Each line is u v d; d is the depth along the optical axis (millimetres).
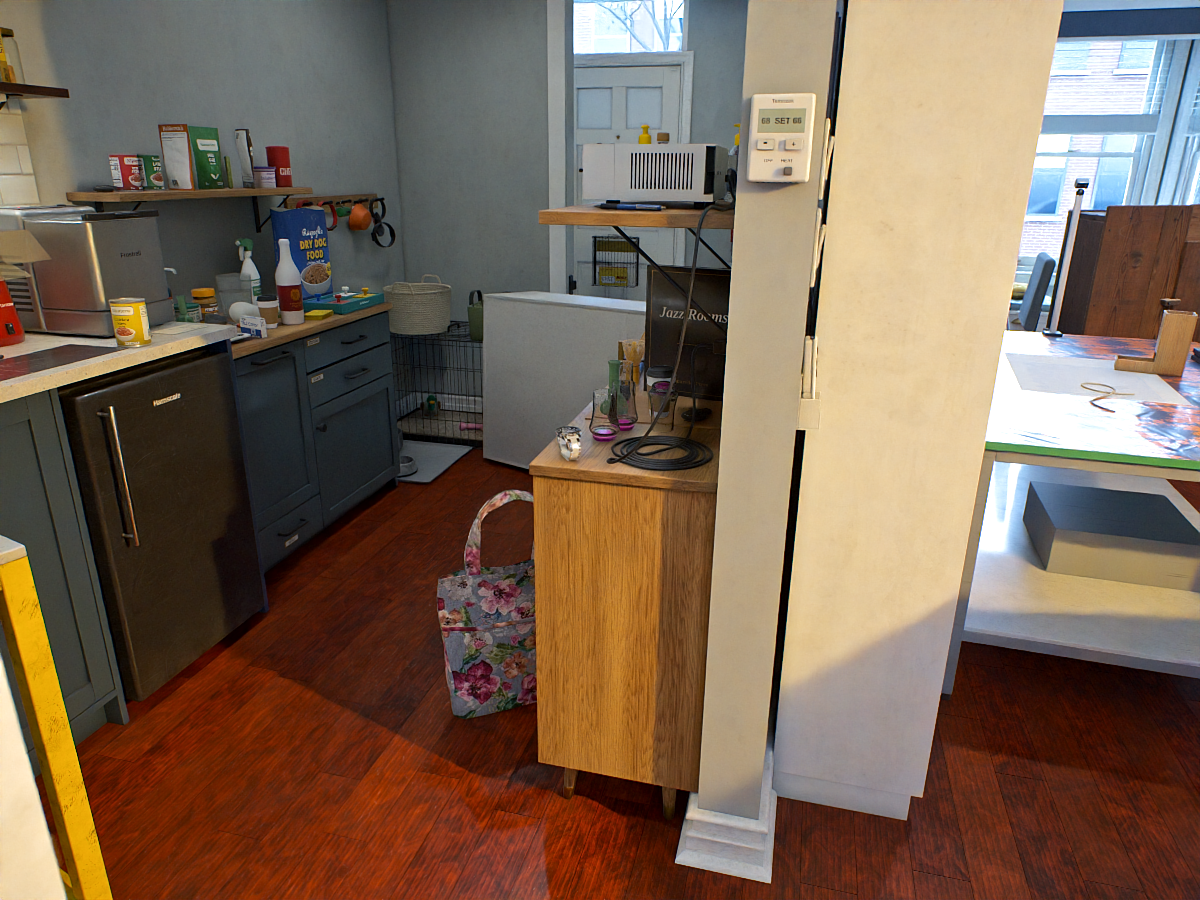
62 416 1759
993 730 2019
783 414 1313
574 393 3425
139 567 1977
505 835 1688
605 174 1442
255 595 2423
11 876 356
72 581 1825
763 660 1466
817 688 1684
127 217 2053
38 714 1118
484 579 1957
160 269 2178
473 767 1878
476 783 1830
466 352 4372
